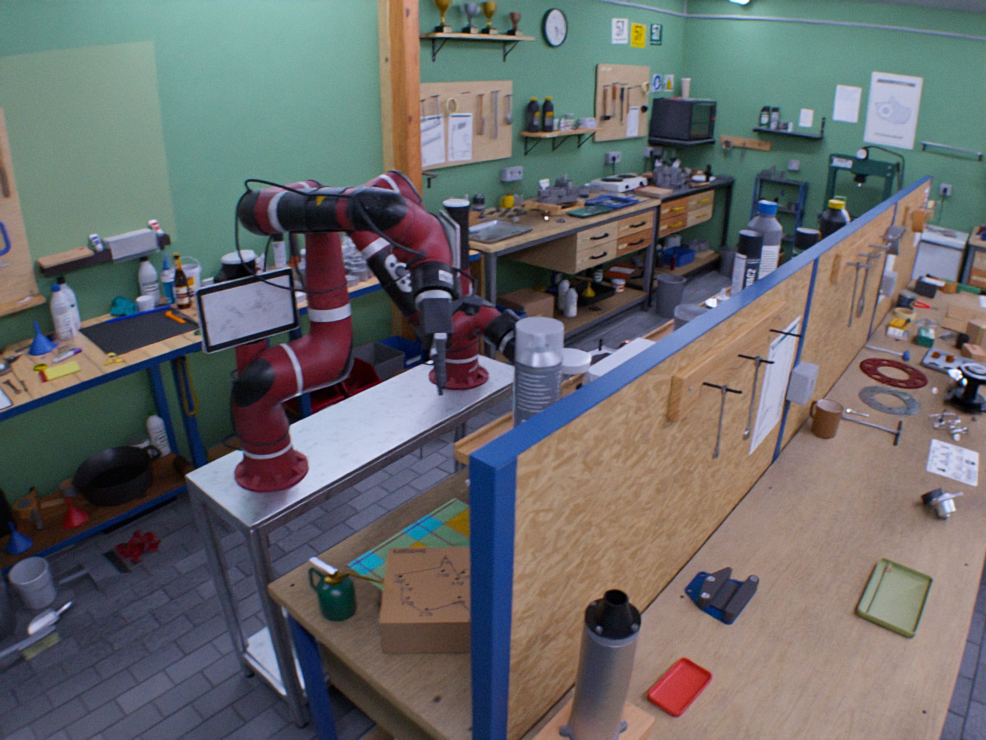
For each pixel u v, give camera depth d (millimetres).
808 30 5098
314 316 1630
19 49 2191
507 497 759
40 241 2513
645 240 4984
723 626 1231
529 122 4517
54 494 2813
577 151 5156
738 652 1169
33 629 2229
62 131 2438
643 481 1070
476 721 950
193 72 2784
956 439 1820
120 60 2518
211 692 2065
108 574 2550
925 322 2702
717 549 1438
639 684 1116
